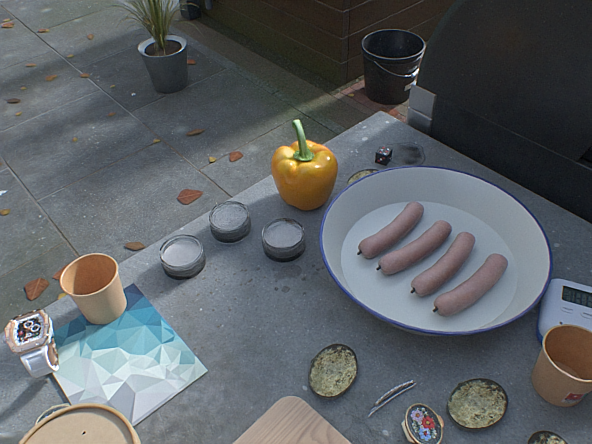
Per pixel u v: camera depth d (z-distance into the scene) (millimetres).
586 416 510
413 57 2328
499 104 716
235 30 3137
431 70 776
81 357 575
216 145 2357
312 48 2665
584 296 578
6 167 2312
